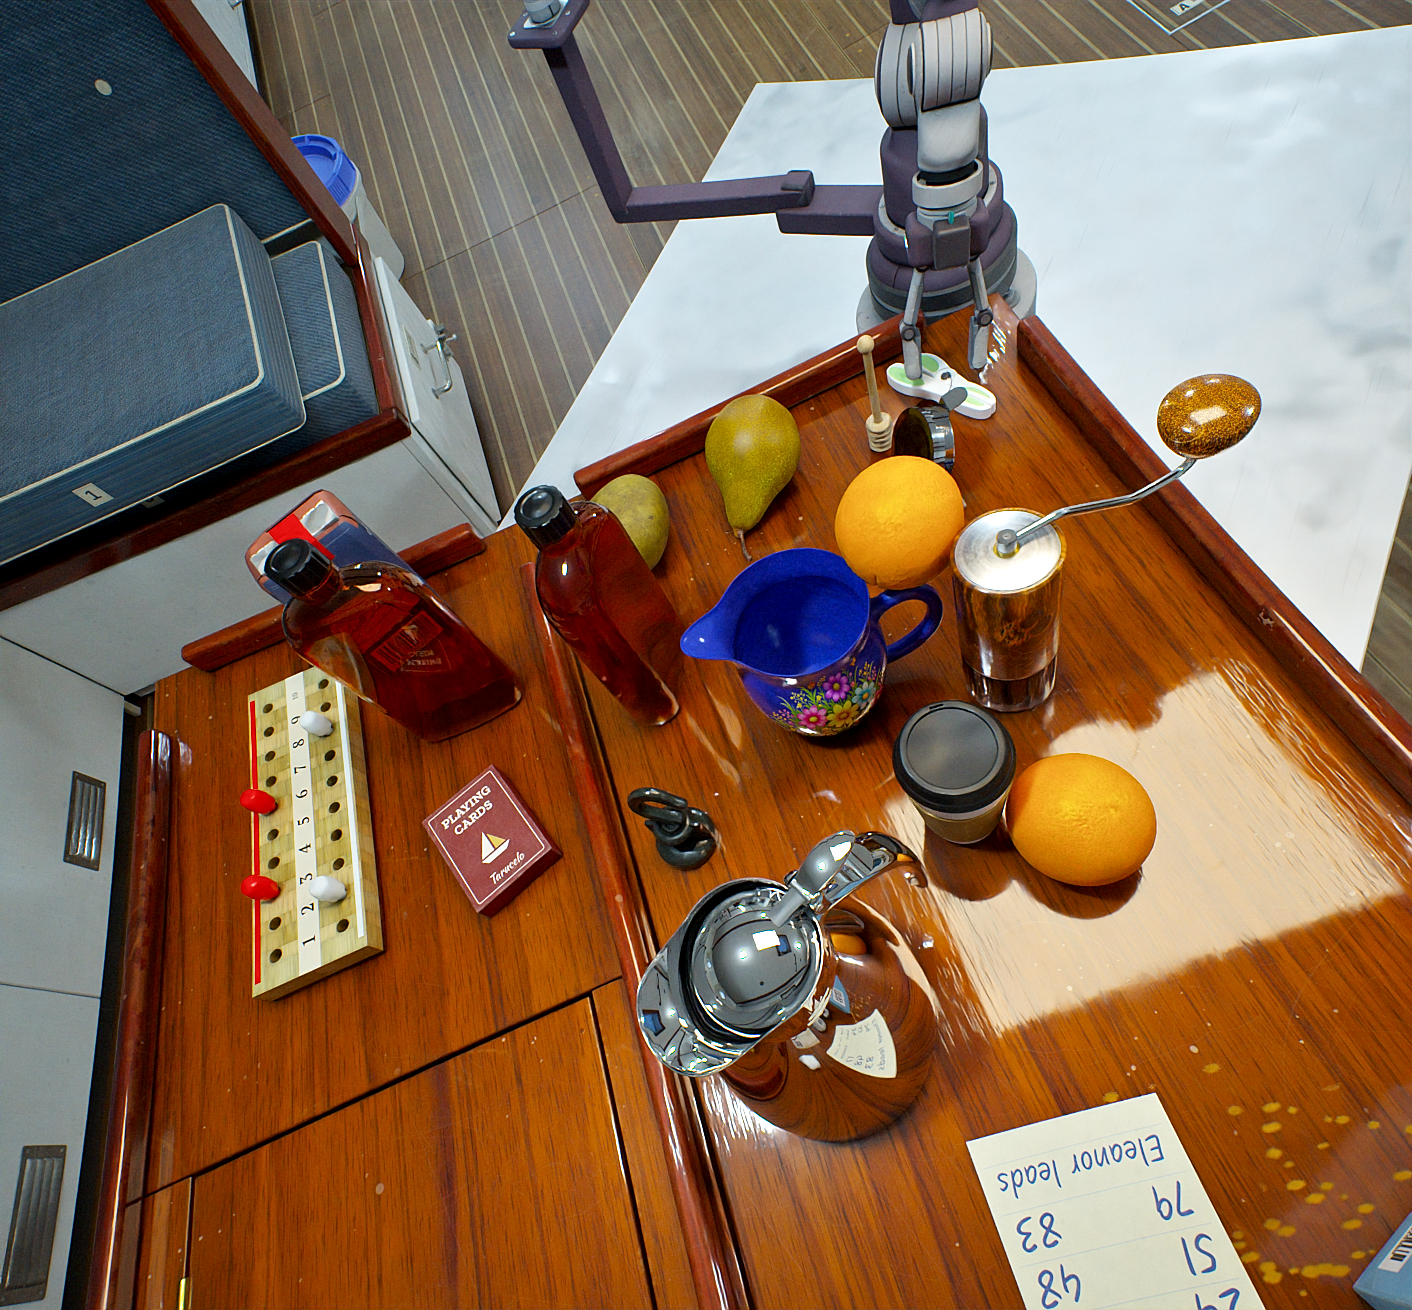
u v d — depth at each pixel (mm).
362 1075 619
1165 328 865
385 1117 602
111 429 1406
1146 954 521
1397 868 510
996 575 489
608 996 595
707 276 1096
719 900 421
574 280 2218
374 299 1730
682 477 797
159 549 1620
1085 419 681
